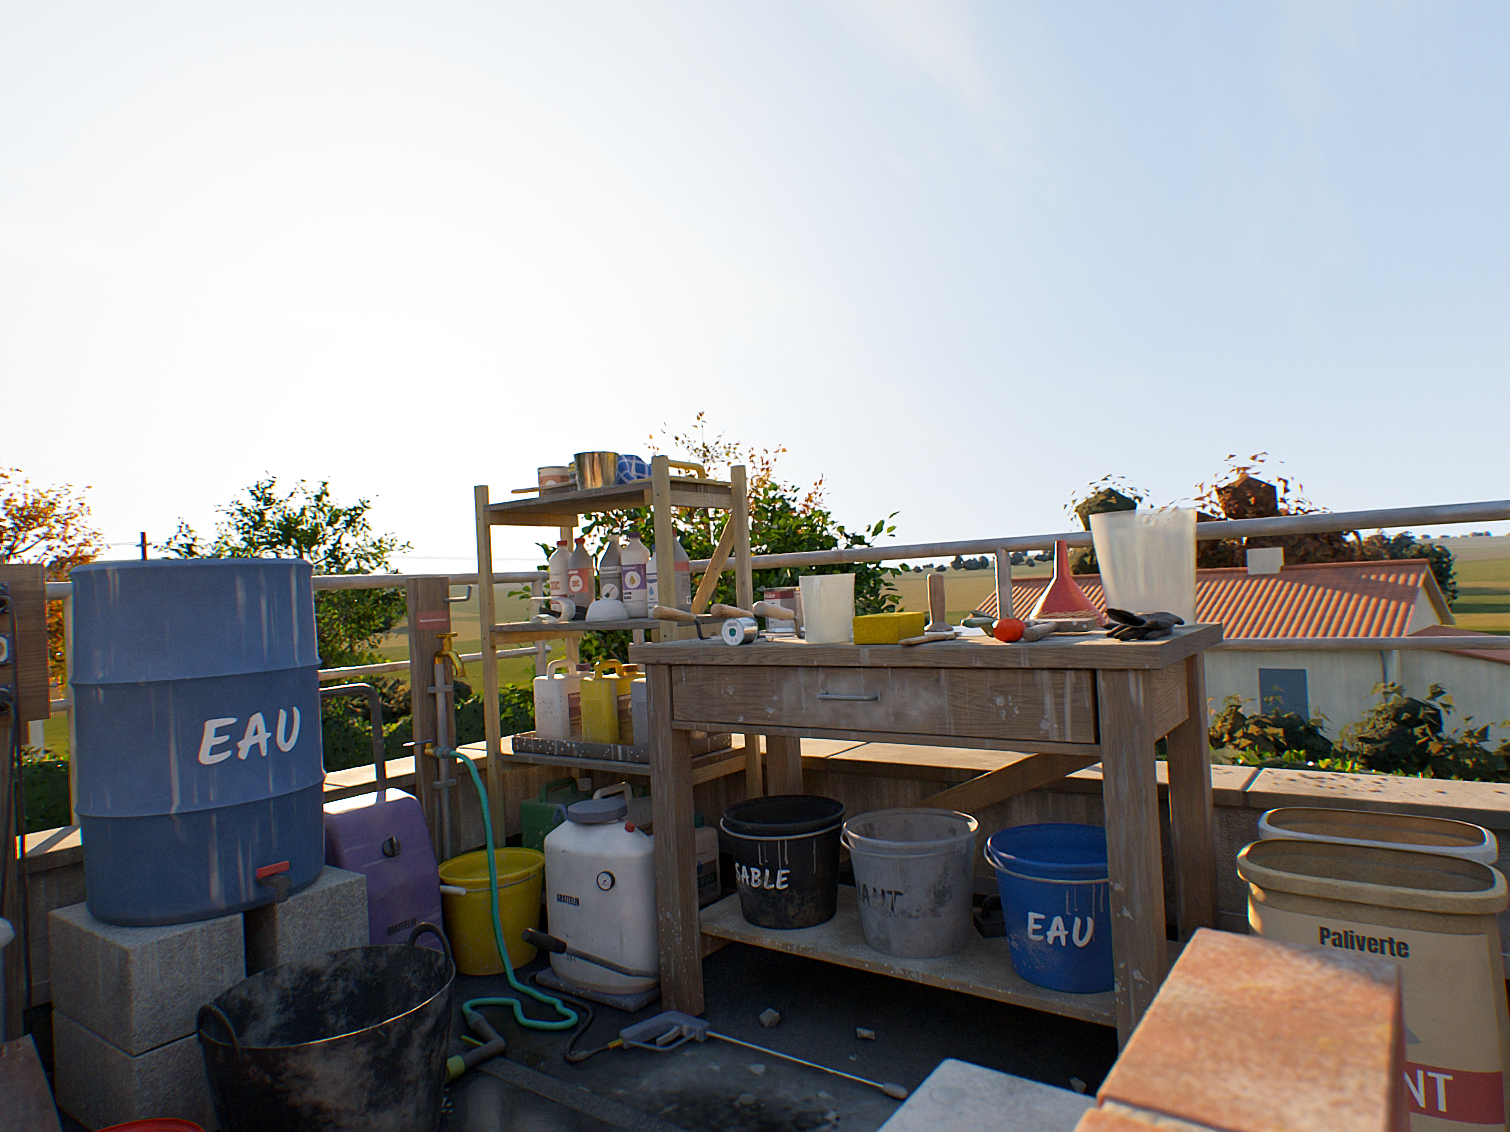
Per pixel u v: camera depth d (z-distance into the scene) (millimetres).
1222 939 560
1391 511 1983
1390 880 1534
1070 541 2378
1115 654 1513
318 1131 1499
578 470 2545
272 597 1876
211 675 1773
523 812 2784
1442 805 1735
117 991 1681
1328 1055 424
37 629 1891
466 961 2420
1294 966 518
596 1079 1867
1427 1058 1337
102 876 1757
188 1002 1724
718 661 1996
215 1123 1751
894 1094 1729
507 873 2655
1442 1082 1328
